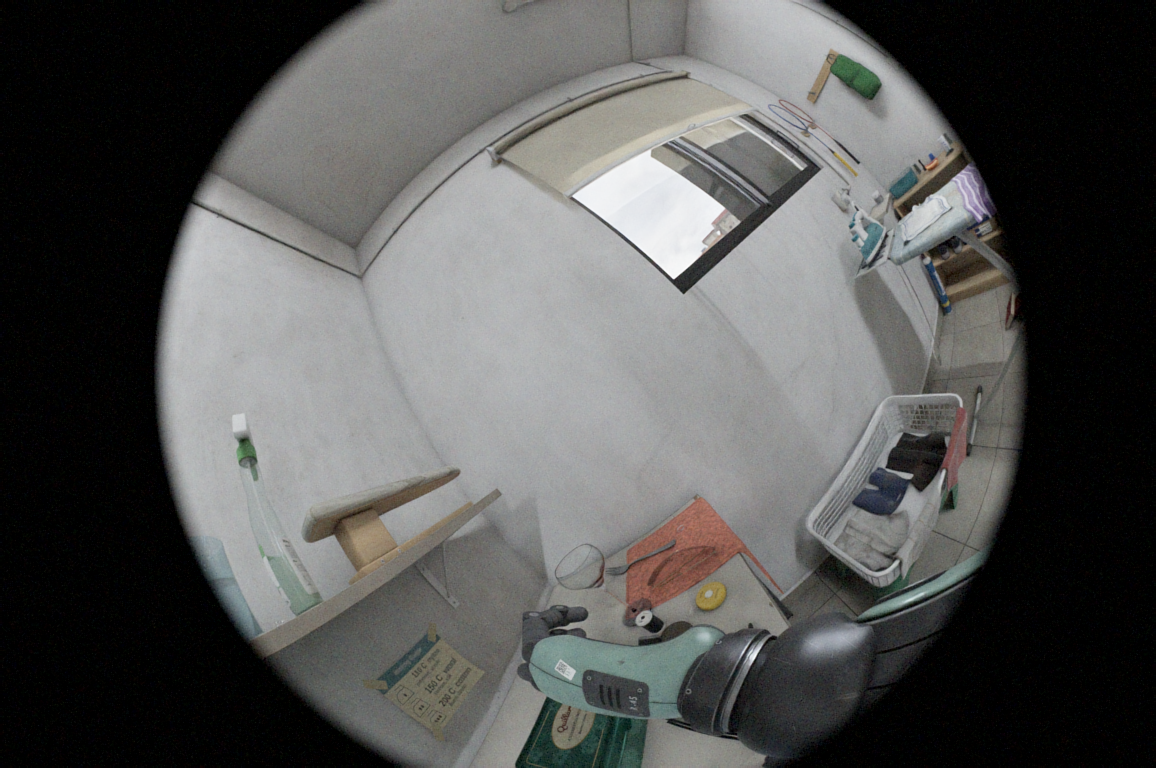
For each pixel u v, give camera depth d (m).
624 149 0.656
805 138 0.595
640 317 0.648
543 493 0.647
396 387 0.714
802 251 0.591
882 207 0.405
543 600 0.536
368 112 0.338
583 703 0.055
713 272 0.630
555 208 0.707
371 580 0.129
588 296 0.670
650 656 0.070
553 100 0.784
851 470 0.513
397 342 0.754
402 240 0.803
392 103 0.388
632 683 0.056
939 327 0.400
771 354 0.593
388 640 0.152
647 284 0.652
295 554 0.077
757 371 0.596
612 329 0.655
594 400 0.648
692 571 0.335
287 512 0.157
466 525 0.575
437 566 0.391
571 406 0.654
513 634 0.364
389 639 0.155
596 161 0.663
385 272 0.801
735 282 0.620
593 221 0.686
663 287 0.646
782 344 0.590
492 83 0.613
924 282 0.441
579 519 0.629
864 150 0.426
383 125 0.459
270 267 0.277
